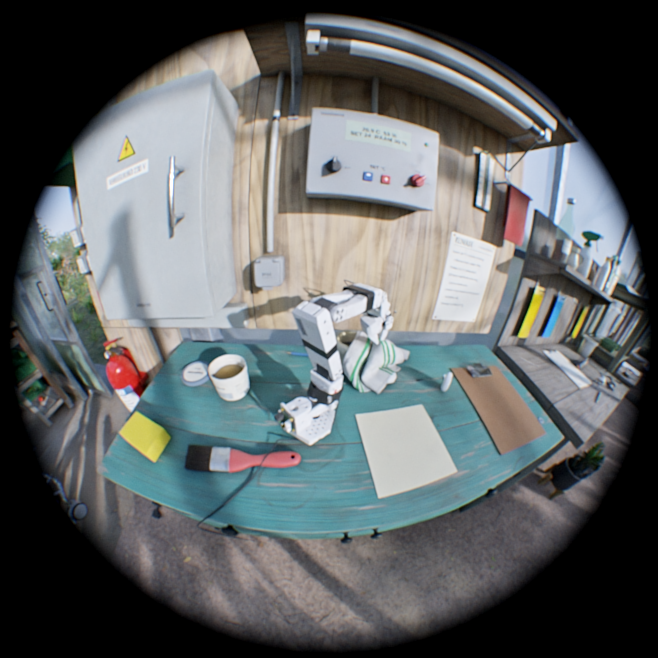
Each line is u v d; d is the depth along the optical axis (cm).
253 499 23.9
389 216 46.4
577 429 27.1
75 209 26.4
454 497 23.7
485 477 25.6
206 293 37.5
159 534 45.7
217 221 36.3
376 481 28.4
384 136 28.8
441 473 28.4
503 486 51.3
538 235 44.6
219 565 43.8
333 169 31.5
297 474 29.2
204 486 23.7
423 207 37.9
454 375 53.6
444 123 30.1
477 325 66.4
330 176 34.0
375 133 28.5
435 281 56.5
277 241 48.2
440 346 67.6
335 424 39.4
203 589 30.9
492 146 31.5
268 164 37.2
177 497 20.1
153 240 29.5
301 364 55.6
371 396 46.7
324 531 20.6
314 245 49.6
